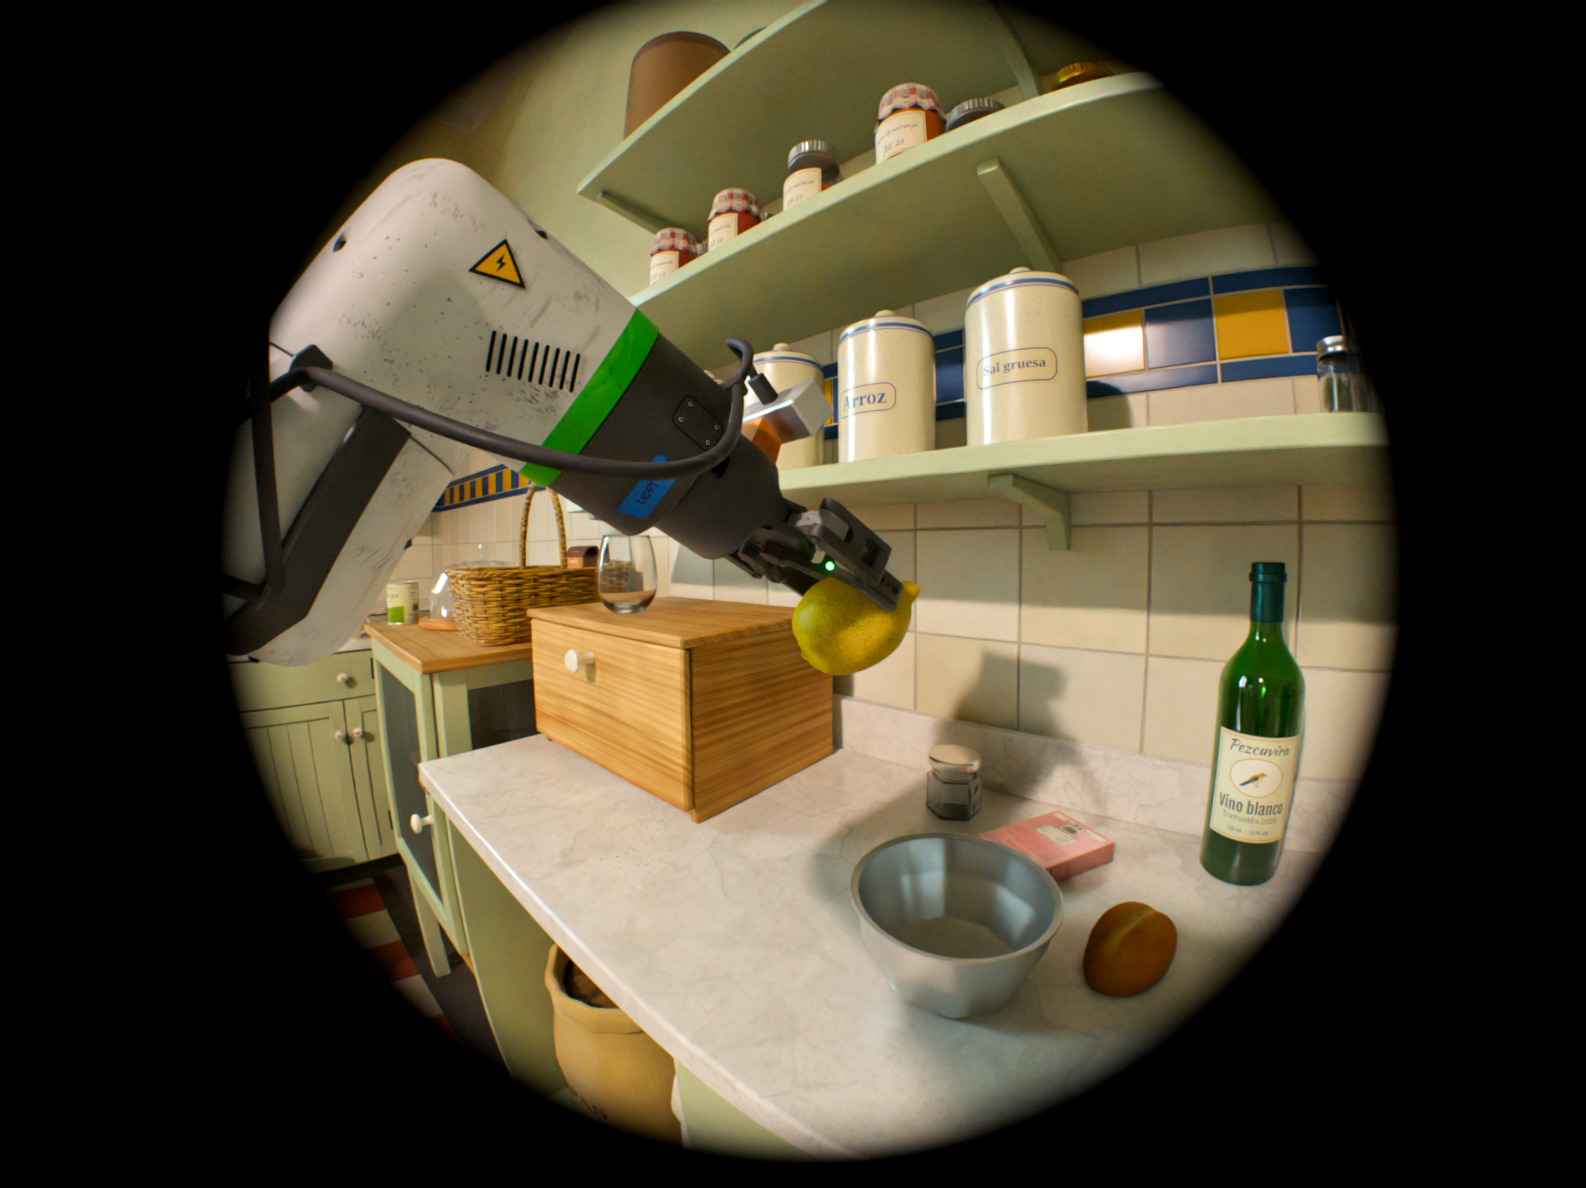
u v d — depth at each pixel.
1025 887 0.379
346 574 0.175
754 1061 0.281
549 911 0.416
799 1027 0.309
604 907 0.427
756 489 0.286
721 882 0.471
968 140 0.410
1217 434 0.314
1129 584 0.574
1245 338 0.486
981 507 0.684
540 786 0.659
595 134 1.339
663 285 0.685
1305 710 0.461
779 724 0.685
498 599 0.903
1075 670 0.614
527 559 1.602
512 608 0.920
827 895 0.452
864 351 0.542
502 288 0.190
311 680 1.430
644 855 0.512
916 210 0.512
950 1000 0.297
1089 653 0.604
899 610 0.363
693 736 0.574
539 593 0.953
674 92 0.754
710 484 0.269
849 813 0.604
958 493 0.605
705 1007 0.324
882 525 0.780
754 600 0.959
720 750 0.604
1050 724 0.634
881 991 0.339
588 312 0.213
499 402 0.206
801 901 0.444
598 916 0.414
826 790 0.664
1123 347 0.566
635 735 0.622
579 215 1.384
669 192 0.871
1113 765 0.560
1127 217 0.496
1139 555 0.567
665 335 0.838
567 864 0.488
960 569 0.705
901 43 0.562
